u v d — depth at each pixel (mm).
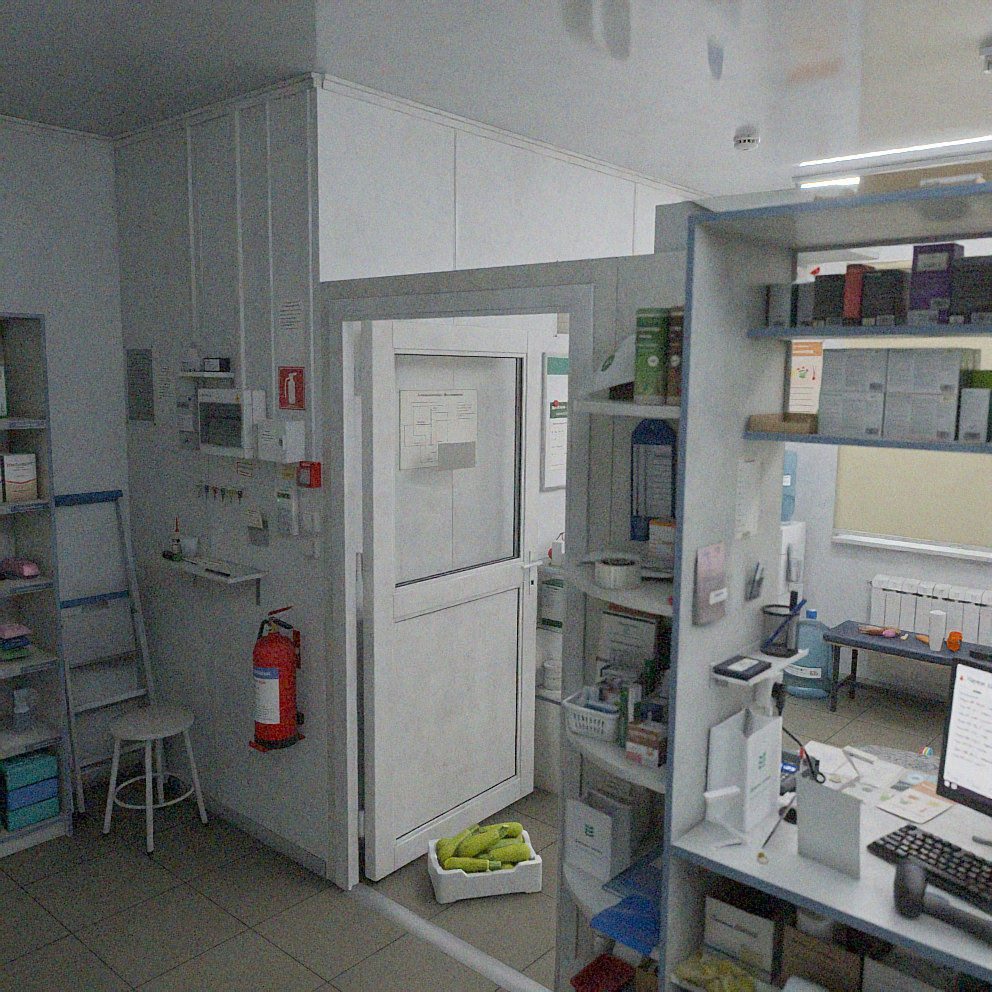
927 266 1661
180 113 3393
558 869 2548
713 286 1710
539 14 2408
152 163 3603
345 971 2782
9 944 2891
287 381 3157
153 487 3839
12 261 3536
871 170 4135
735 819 1861
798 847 1763
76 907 3093
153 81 3016
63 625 3677
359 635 3281
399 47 2668
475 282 2553
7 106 3330
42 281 3627
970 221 1579
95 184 3746
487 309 2526
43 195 3598
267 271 3178
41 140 3572
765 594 2021
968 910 1586
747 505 1908
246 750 3559
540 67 2828
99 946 2887
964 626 4860
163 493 3790
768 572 2022
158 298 3670
